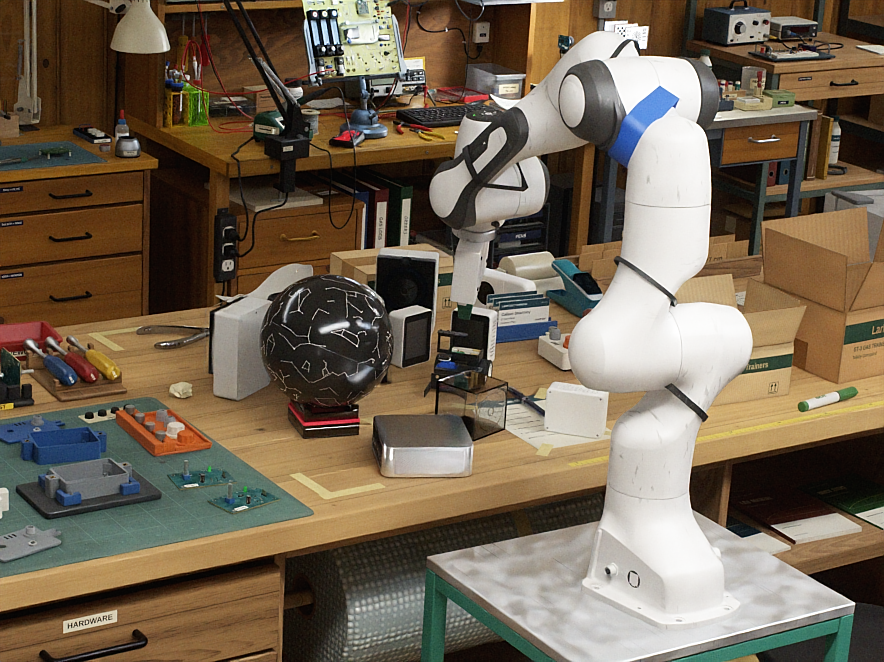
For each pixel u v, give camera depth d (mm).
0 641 2590
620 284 2646
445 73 6280
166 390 3218
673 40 6996
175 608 2724
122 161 5282
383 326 3016
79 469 2815
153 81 5554
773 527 3539
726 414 3263
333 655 3056
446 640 3138
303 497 2843
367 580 3018
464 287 3149
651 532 2706
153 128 5592
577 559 2856
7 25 5656
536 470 2989
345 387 2995
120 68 5877
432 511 2880
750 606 2744
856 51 6922
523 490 2963
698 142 2603
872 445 3806
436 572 2818
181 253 5661
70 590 2588
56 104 5811
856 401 3359
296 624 3142
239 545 2713
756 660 3597
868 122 7405
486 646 3441
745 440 3189
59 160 5243
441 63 6261
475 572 2795
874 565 3843
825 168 6936
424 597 2855
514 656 3413
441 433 2976
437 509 2884
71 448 2904
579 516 3240
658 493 2707
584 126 2638
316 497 2846
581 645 2605
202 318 3572
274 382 3037
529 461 3021
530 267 3789
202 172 5799
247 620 2796
